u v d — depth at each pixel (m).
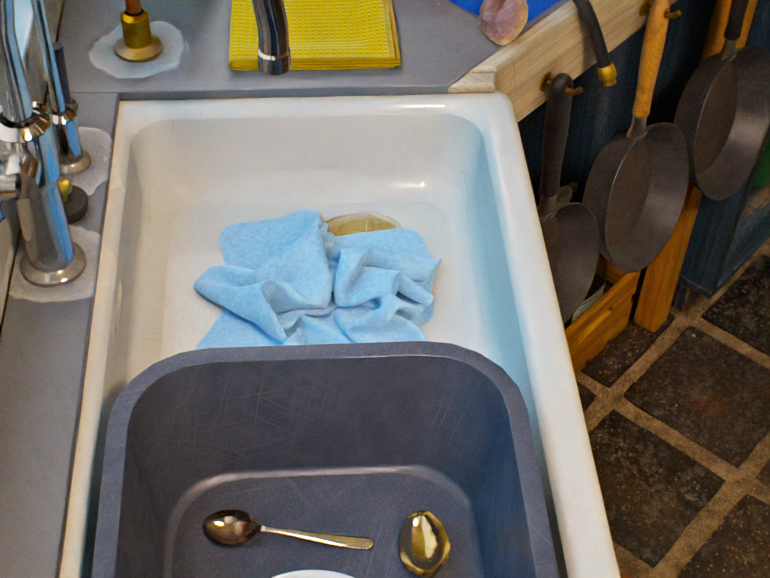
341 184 1.272
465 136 1.232
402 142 1.247
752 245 2.321
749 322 2.300
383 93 1.221
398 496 1.017
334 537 0.982
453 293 1.180
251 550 0.978
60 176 1.112
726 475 2.063
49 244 0.994
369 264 1.161
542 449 0.949
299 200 1.263
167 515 0.992
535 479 0.882
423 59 1.247
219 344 1.122
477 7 1.312
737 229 2.350
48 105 1.182
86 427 0.938
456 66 1.241
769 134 2.240
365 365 0.963
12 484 0.883
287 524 0.996
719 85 1.756
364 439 1.015
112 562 0.827
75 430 0.920
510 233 1.097
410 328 1.124
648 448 2.094
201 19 1.286
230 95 1.211
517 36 1.280
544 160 1.387
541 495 0.873
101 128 1.160
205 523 0.985
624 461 2.074
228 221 1.241
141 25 1.215
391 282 1.128
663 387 2.187
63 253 1.009
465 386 0.969
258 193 1.264
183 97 1.209
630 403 2.163
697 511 2.010
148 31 1.227
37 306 1.002
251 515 0.986
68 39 1.256
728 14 1.792
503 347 1.095
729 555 1.954
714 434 2.118
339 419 0.999
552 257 1.550
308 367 0.961
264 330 1.116
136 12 1.210
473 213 1.233
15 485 0.883
